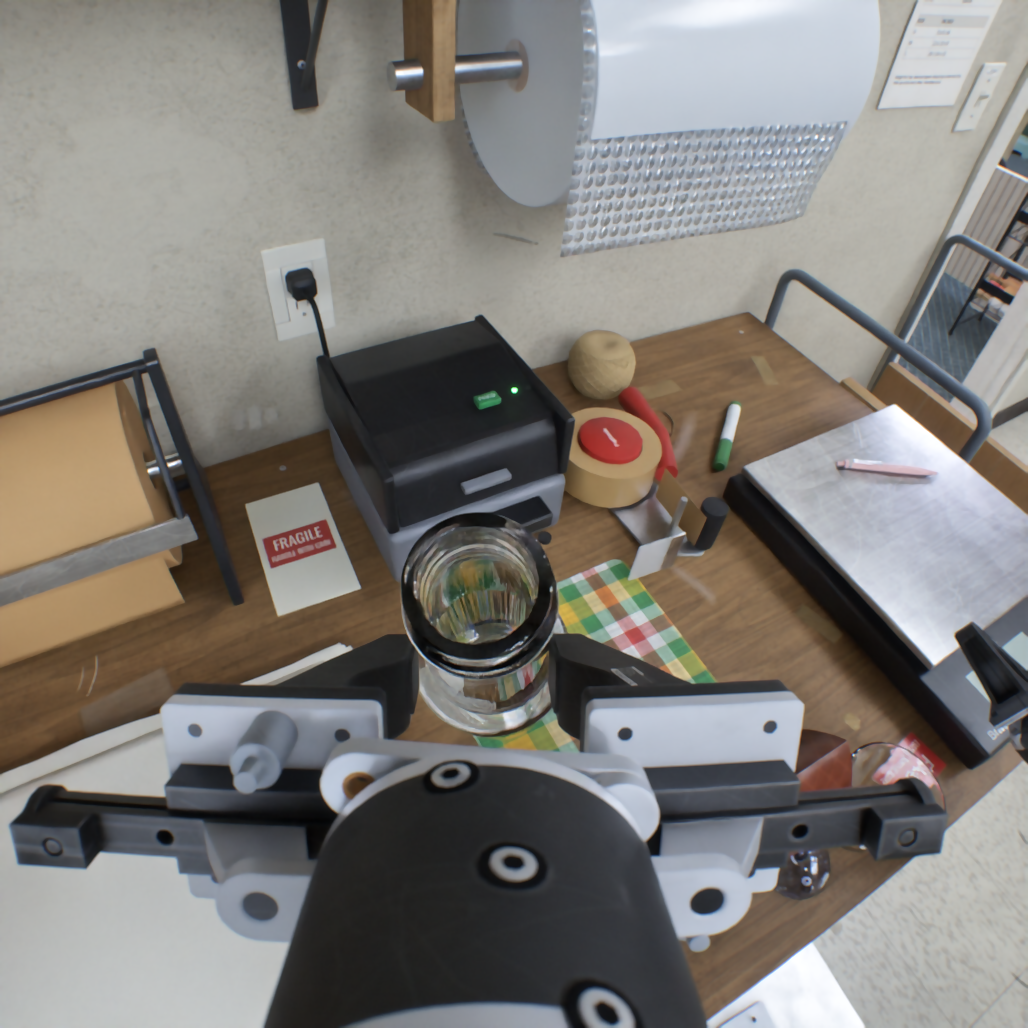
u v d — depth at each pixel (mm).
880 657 651
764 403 955
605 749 126
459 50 569
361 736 124
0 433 528
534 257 858
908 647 626
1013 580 678
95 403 558
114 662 631
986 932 1244
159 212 601
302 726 123
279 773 111
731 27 445
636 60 425
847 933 1245
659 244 943
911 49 887
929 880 1315
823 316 1279
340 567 724
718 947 490
